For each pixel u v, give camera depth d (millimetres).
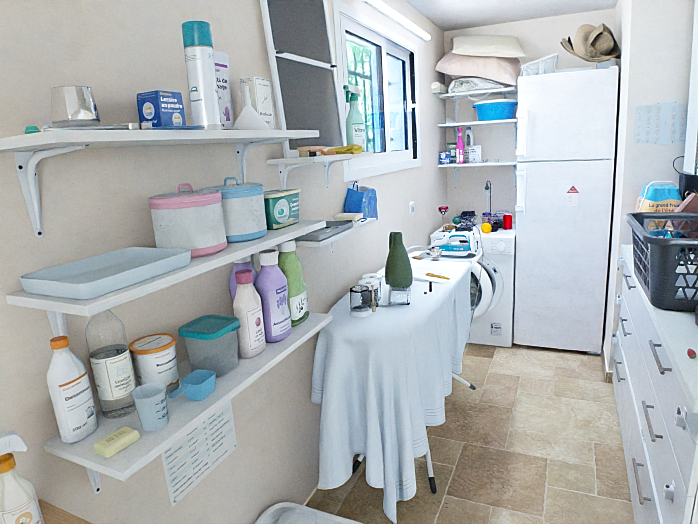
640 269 1899
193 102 1041
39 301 813
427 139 3438
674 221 2090
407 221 3082
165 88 1193
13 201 867
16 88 859
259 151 1576
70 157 968
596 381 2931
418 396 1765
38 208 901
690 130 2304
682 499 1195
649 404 1726
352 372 1716
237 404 1526
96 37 1005
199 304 1346
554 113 3006
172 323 1254
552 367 3153
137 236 1137
